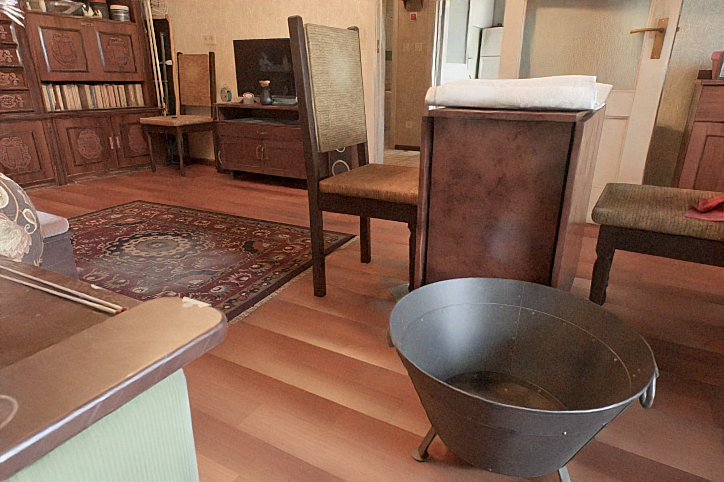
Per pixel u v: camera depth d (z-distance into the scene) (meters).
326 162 3.557
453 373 1.206
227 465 1.056
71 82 3.910
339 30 1.740
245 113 3.975
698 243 1.233
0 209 0.827
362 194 1.609
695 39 2.467
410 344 1.102
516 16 2.769
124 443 0.406
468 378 1.217
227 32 3.949
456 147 1.250
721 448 1.117
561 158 1.130
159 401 0.434
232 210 3.029
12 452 0.316
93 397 0.362
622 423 1.188
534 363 1.183
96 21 3.762
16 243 0.848
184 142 4.446
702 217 1.239
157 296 1.834
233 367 1.404
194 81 4.176
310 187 1.708
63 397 0.362
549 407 1.118
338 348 1.499
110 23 3.859
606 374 1.015
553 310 1.173
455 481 1.015
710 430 1.172
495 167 1.214
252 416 1.204
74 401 0.357
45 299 0.605
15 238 0.845
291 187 3.655
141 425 0.419
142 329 0.456
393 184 1.614
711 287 1.945
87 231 2.591
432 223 1.350
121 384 0.379
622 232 1.322
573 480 1.022
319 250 1.776
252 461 1.066
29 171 3.455
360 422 1.182
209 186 3.678
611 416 0.813
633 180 2.537
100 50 3.819
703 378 1.368
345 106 1.799
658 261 2.209
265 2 3.680
